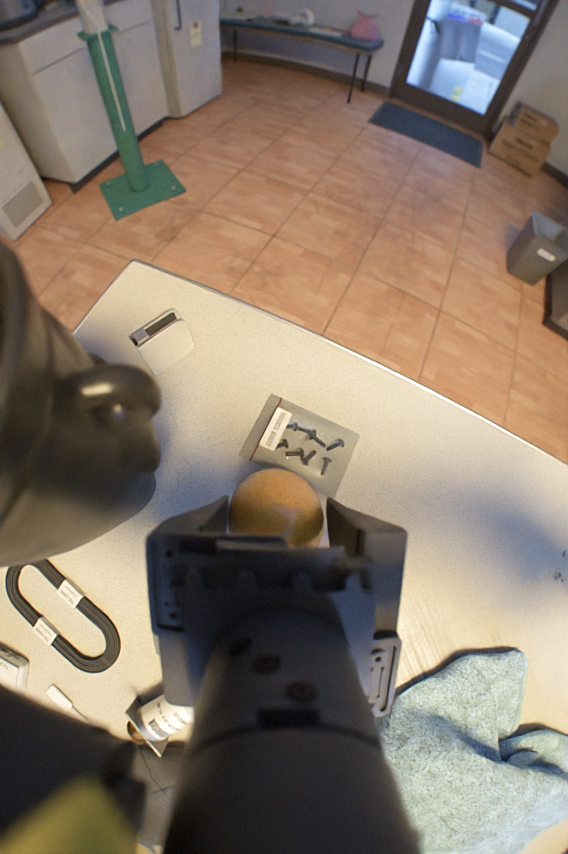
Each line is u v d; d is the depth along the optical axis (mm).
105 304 305
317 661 84
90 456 110
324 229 1433
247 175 1535
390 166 1686
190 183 1486
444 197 1636
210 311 311
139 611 220
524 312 1401
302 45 1919
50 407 79
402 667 222
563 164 1858
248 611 112
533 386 1265
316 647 92
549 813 145
